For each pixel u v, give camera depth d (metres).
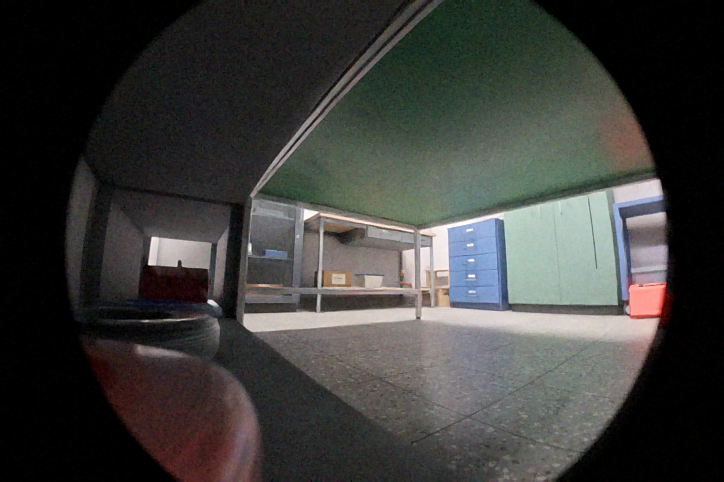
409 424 0.400
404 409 0.456
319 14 0.230
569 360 0.716
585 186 1.090
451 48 0.470
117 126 0.382
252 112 0.385
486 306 2.650
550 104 0.601
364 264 3.186
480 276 2.691
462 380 0.604
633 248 1.942
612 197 2.025
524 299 2.303
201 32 0.236
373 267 3.259
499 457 0.298
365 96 0.621
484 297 2.628
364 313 2.212
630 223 1.975
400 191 1.254
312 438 0.164
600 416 0.353
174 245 2.090
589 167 0.913
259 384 0.258
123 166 0.536
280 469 0.129
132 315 0.335
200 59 0.275
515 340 1.064
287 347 0.927
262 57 0.282
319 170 1.039
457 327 1.469
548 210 2.197
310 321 1.648
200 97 0.342
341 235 2.965
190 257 2.153
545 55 0.454
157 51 0.247
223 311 0.777
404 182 1.146
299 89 0.339
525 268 2.326
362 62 0.478
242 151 0.504
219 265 2.283
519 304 2.382
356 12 0.229
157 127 0.404
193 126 0.411
